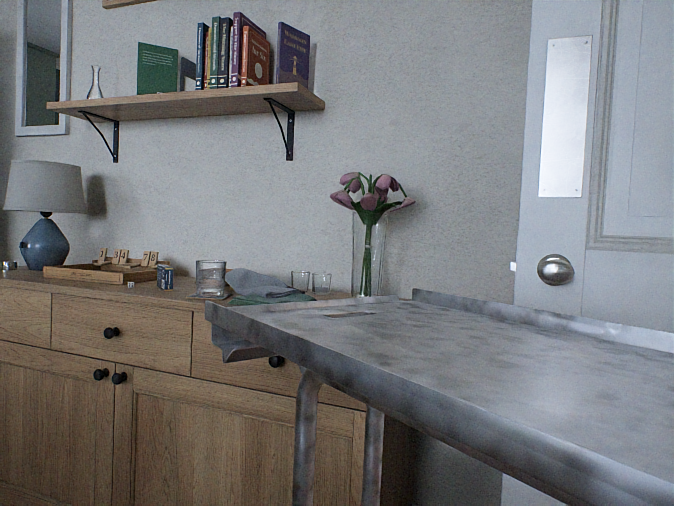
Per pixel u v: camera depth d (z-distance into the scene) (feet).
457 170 4.323
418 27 4.427
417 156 4.457
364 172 4.657
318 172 4.842
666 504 0.542
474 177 4.268
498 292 4.213
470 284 4.302
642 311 2.526
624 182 2.573
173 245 5.557
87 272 4.583
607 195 2.623
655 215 2.505
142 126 5.693
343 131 4.730
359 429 3.246
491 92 4.198
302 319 1.730
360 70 4.649
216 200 5.317
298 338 1.177
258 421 3.576
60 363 4.324
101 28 5.904
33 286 4.363
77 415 4.290
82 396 4.261
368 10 4.605
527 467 0.681
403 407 0.882
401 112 4.505
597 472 0.603
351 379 1.007
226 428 3.686
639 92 2.523
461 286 4.332
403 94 4.494
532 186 2.733
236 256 5.234
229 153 5.239
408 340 1.472
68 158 6.168
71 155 6.146
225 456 3.695
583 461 0.618
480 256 4.264
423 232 4.452
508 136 4.153
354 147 4.690
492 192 4.214
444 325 1.742
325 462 3.375
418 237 4.471
